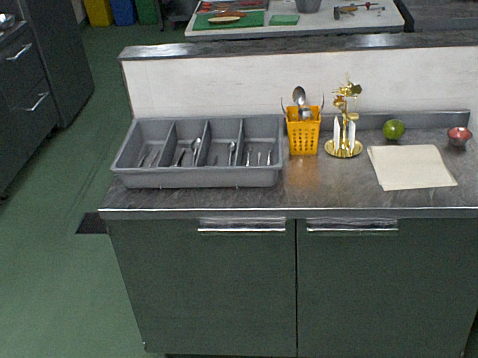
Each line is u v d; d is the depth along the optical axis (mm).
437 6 2747
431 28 2627
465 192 1412
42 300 2396
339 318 1701
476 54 1571
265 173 1462
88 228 2814
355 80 1659
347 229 1415
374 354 1804
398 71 1627
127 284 1693
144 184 1534
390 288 1590
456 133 1583
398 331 1715
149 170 1476
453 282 1549
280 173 1563
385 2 2880
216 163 1635
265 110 1757
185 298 1710
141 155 1712
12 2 3203
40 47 3378
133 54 1697
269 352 1854
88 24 5934
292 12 2870
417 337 1725
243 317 1744
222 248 1549
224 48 1673
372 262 1528
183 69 1690
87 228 2821
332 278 1586
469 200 1382
